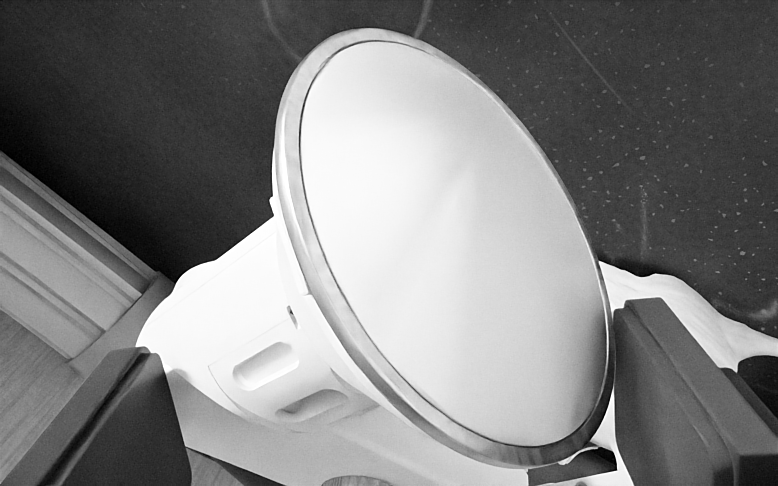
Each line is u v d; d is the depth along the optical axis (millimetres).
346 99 90
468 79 117
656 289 238
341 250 77
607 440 233
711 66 199
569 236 119
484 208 103
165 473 117
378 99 95
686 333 100
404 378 76
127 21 235
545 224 114
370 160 88
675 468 93
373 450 135
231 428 131
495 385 86
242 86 240
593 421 98
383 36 103
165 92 249
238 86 240
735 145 211
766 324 249
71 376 343
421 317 82
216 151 260
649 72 203
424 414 75
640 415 105
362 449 135
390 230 85
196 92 246
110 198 289
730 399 86
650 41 198
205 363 115
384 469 141
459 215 97
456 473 149
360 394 104
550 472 303
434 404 77
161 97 251
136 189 283
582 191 233
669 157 218
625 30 198
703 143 213
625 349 109
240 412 116
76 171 284
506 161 114
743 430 80
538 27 203
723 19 191
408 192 91
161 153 268
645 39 198
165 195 281
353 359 74
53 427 97
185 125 256
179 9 228
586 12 197
